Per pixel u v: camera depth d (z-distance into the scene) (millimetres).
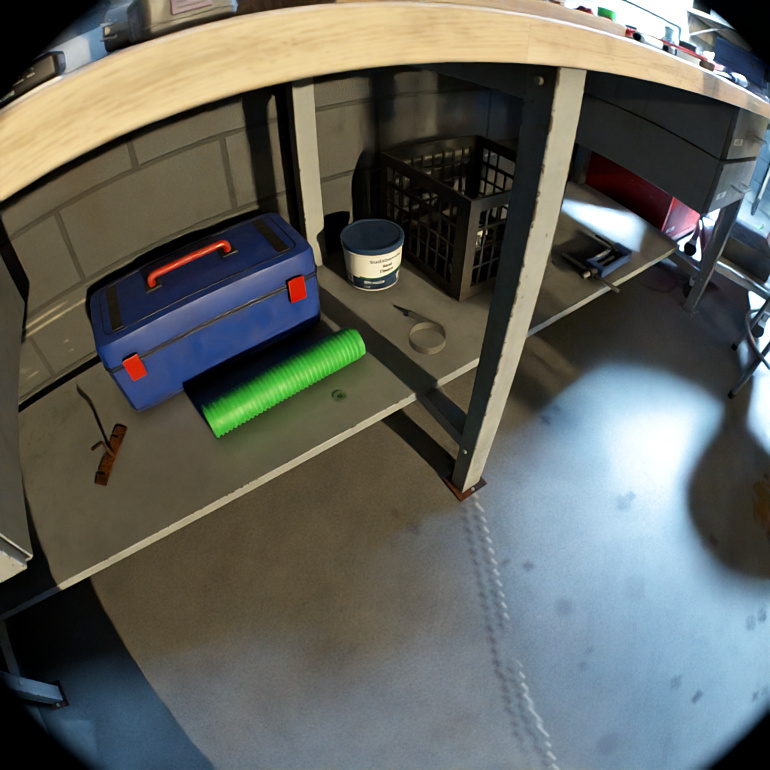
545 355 1238
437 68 441
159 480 748
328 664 733
